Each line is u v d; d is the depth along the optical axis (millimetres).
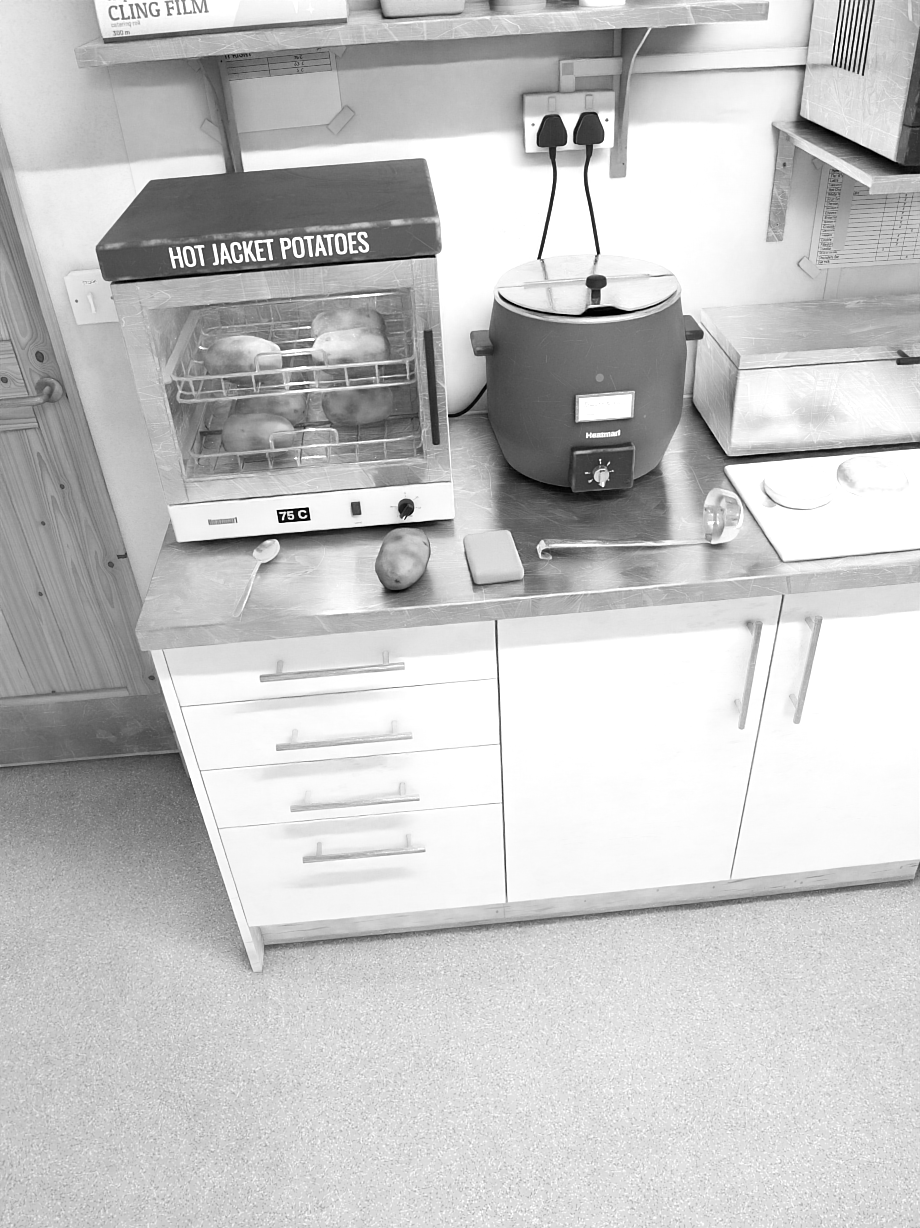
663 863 1820
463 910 1964
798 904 1990
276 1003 1871
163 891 2101
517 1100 1694
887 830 1817
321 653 1455
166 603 1407
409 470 1461
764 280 1750
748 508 1524
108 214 1599
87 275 1616
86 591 2141
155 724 2374
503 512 1563
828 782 1721
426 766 1616
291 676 1427
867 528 1438
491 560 1410
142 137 1529
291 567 1466
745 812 1751
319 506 1488
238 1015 1854
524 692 1534
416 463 1456
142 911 2061
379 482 1469
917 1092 1660
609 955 1920
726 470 1611
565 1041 1779
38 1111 1714
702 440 1728
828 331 1605
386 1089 1722
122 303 1277
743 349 1558
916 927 1928
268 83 1497
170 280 1264
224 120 1491
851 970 1860
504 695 1534
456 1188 1579
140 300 1277
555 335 1427
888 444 1684
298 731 1546
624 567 1420
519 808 1696
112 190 1577
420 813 1684
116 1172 1623
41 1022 1858
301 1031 1821
